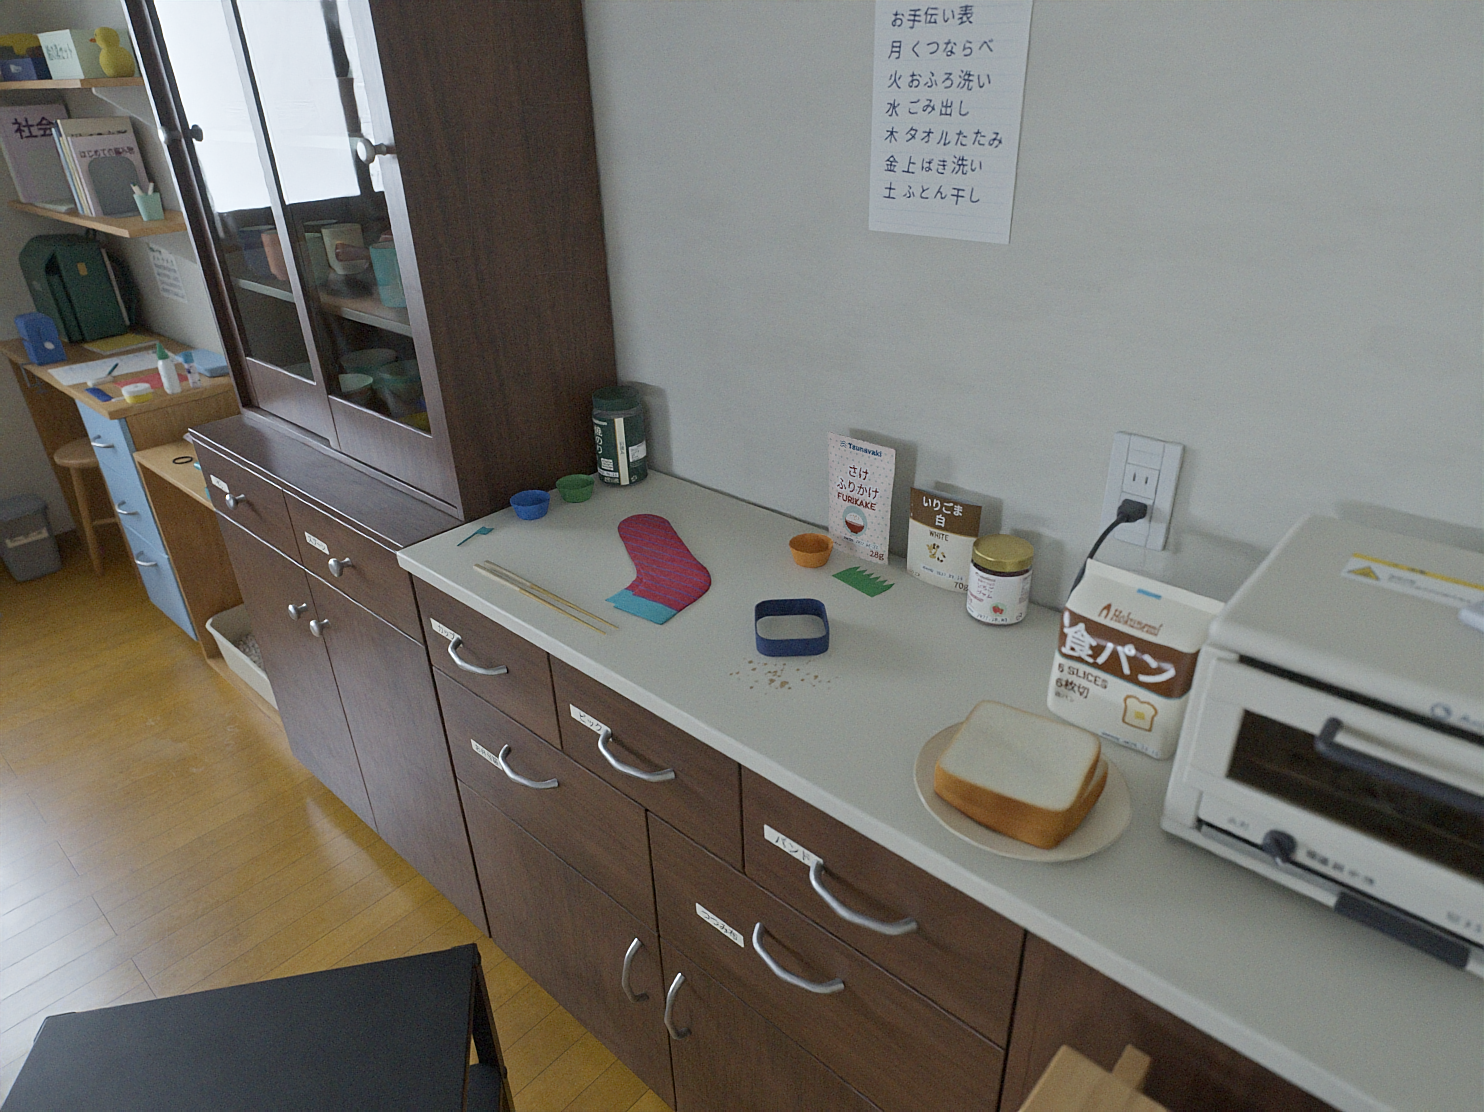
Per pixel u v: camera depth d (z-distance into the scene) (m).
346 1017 1.017
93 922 1.819
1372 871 0.673
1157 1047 0.711
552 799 1.283
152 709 2.427
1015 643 1.054
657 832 1.116
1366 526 0.812
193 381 2.445
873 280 1.128
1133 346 0.949
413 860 1.816
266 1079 0.957
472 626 1.253
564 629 1.108
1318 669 0.647
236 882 1.898
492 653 1.242
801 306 1.216
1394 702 0.623
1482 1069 0.604
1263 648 0.668
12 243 2.925
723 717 0.951
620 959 1.325
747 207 1.217
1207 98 0.827
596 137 1.356
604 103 1.321
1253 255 0.847
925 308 1.094
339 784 1.973
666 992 1.262
